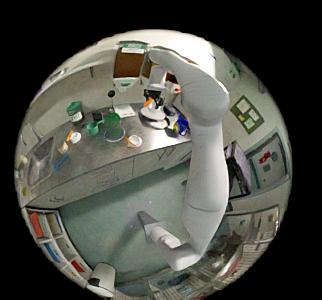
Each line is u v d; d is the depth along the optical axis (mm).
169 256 158
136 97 658
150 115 626
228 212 1344
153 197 1314
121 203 1153
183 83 88
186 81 83
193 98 88
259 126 537
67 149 372
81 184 543
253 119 607
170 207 1317
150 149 529
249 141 893
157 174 1479
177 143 621
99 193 1110
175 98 831
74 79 161
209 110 87
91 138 450
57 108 252
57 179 291
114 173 698
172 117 749
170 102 879
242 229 817
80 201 959
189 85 83
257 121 536
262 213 429
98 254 678
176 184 1502
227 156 713
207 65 302
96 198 1067
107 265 584
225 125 1284
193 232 121
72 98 300
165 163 1227
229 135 1295
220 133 135
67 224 701
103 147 452
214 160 125
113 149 465
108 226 960
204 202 108
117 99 586
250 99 421
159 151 721
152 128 608
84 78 217
